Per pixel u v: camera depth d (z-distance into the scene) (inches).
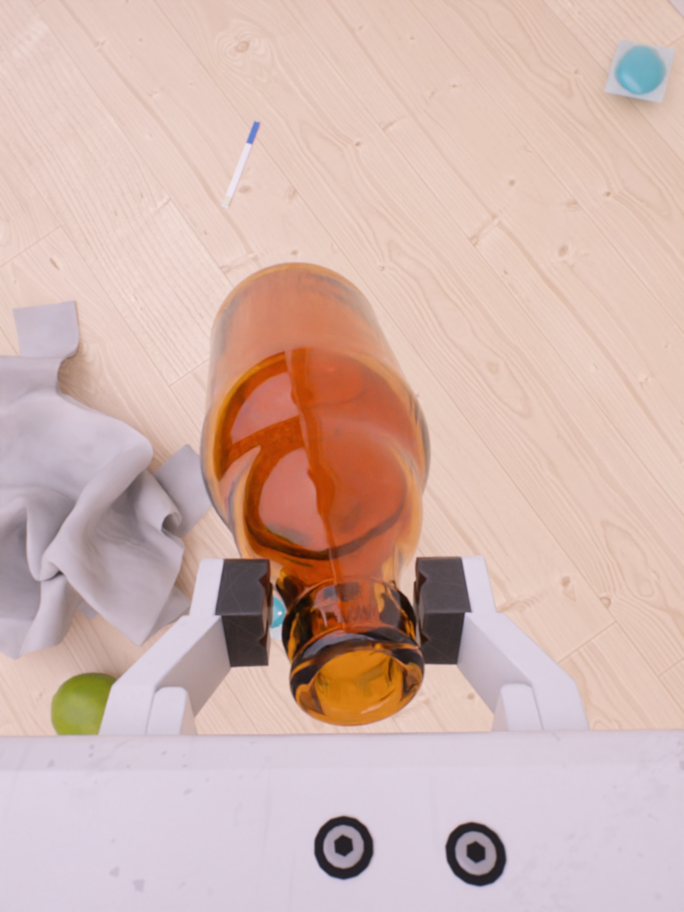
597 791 4.02
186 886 3.65
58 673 22.33
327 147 24.20
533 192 23.53
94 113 24.91
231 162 24.34
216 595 5.62
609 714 21.18
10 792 4.03
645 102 23.73
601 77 23.94
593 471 22.18
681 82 23.75
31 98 25.15
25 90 25.21
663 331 22.64
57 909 3.57
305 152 24.22
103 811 3.95
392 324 23.21
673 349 22.54
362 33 24.70
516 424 22.52
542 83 24.04
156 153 24.56
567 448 22.32
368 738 4.32
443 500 22.34
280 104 24.52
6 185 24.74
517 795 4.00
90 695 20.19
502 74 24.17
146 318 23.76
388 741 4.30
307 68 24.65
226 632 5.62
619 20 24.19
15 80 25.29
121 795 4.02
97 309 23.91
